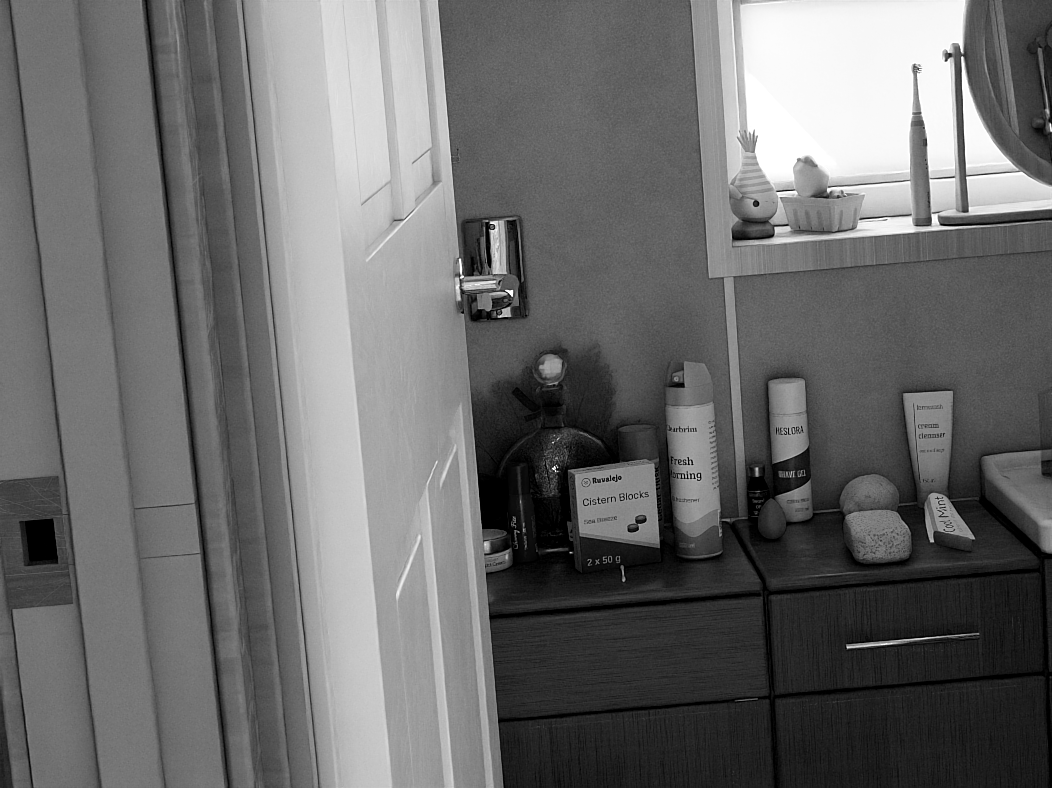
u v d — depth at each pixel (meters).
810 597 2.952
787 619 2.956
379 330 1.500
